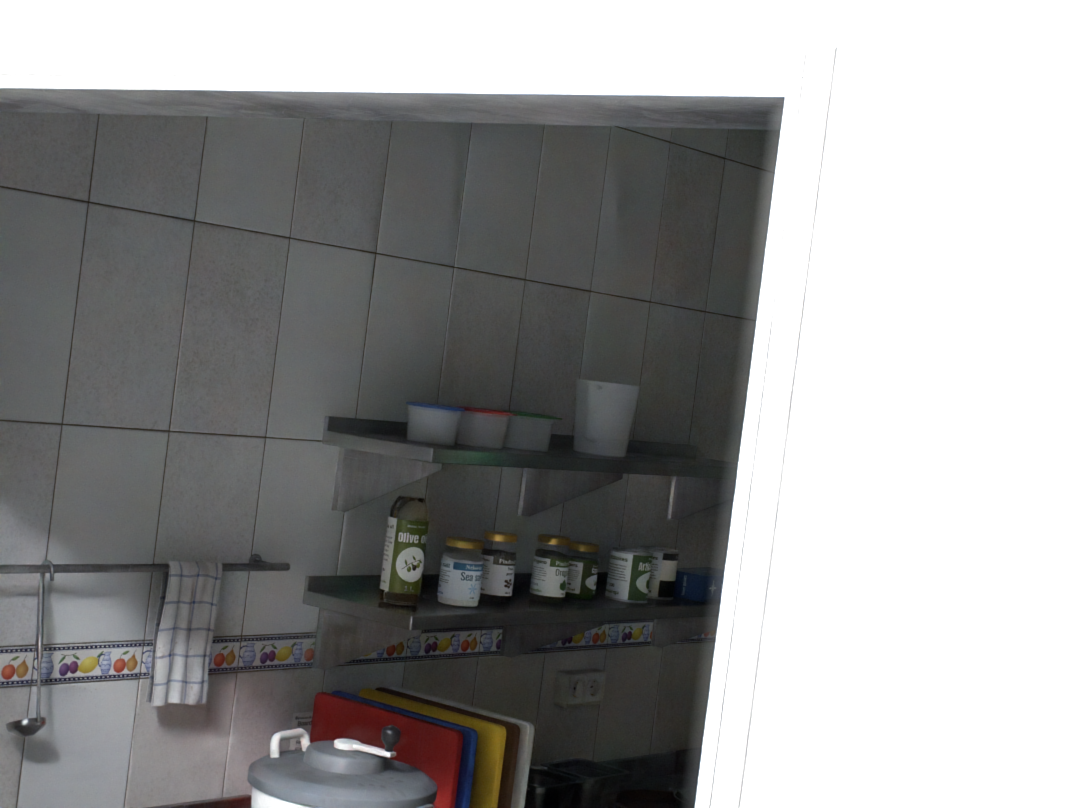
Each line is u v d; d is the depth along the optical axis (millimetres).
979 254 1303
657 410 4998
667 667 5167
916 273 1331
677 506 5079
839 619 1353
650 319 4928
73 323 3526
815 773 1357
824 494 1366
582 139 4628
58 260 3484
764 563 1391
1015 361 1282
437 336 4303
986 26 1309
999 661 1277
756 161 5228
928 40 1336
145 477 3698
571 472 4514
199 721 3877
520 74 1561
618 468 4357
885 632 1330
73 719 3628
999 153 1298
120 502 3657
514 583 4594
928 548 1313
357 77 1676
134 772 3758
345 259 4052
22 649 3519
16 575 3490
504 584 4232
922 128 1335
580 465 4245
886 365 1341
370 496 4050
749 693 1393
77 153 3491
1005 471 1282
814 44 1393
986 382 1294
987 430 1292
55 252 3477
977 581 1290
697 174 5019
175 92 1844
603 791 4600
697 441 5158
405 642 4335
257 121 3818
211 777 3919
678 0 1470
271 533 3974
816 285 1380
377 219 4113
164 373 3706
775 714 1380
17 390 3447
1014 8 1297
